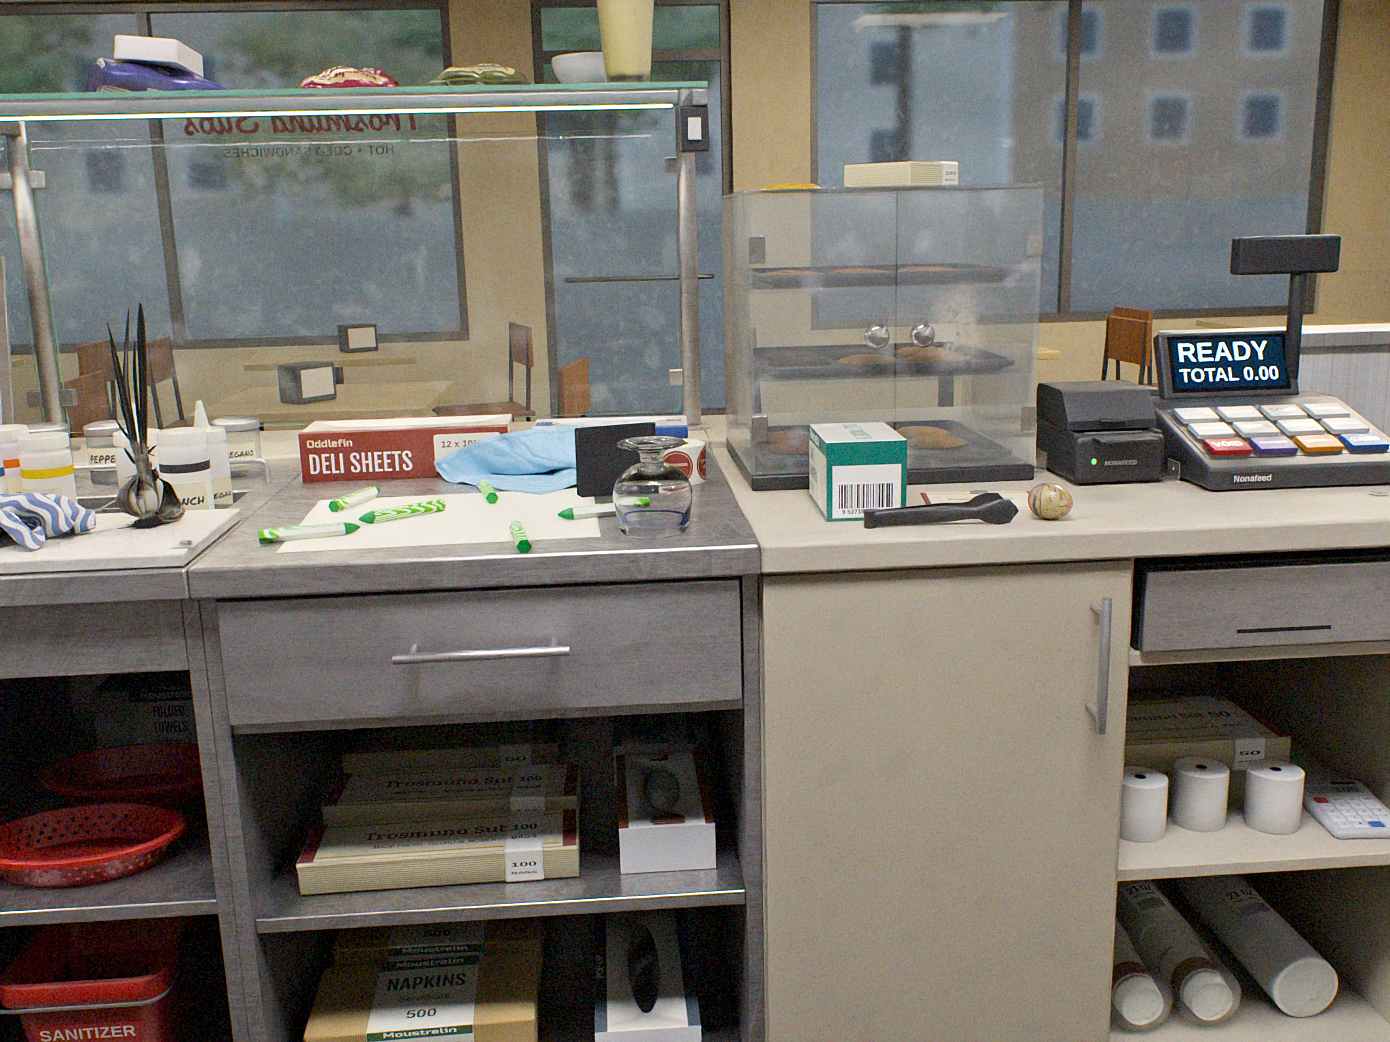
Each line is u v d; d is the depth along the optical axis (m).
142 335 1.546
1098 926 1.644
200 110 1.784
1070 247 6.903
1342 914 1.935
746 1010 1.691
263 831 1.643
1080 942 1.647
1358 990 1.901
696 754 1.888
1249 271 1.882
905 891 1.613
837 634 1.531
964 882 1.616
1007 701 1.566
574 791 1.820
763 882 1.617
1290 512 1.578
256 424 1.973
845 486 1.579
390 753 1.966
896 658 1.543
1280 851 1.696
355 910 1.604
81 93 1.749
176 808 1.834
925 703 1.559
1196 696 2.247
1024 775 1.590
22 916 1.564
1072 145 6.785
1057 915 1.636
